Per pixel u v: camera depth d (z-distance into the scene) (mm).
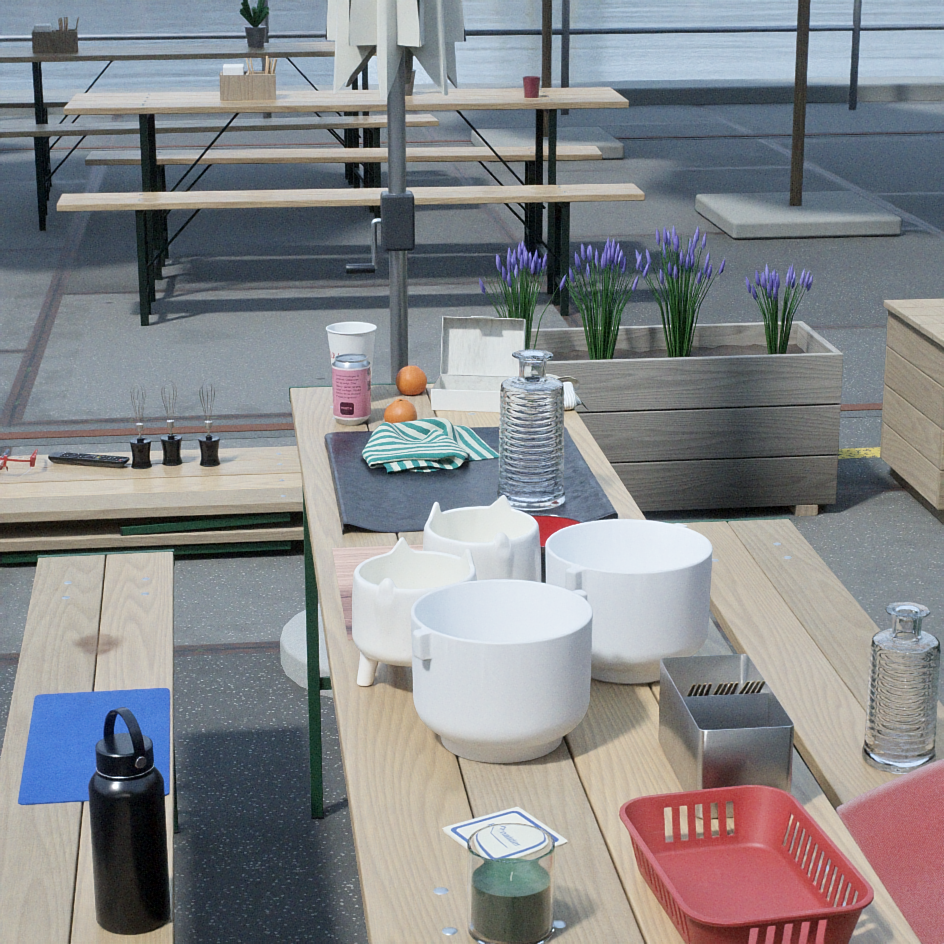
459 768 2275
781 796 2052
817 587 3672
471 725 2219
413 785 2206
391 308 4378
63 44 10148
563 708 2234
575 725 2266
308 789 3970
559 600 2348
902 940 1891
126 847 2466
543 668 2203
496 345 3776
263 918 3492
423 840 2084
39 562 3809
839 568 5179
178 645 4689
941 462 5427
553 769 2244
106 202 7685
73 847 2722
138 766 2451
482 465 3342
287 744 4169
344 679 2488
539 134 8623
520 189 7956
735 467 5522
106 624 3504
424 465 3306
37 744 3030
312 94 8402
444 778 2223
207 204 7704
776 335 5581
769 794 2060
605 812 2144
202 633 4760
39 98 10041
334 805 3903
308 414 3653
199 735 4213
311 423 3596
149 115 8466
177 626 4803
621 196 7855
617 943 1887
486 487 3227
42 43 10129
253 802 3916
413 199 4298
